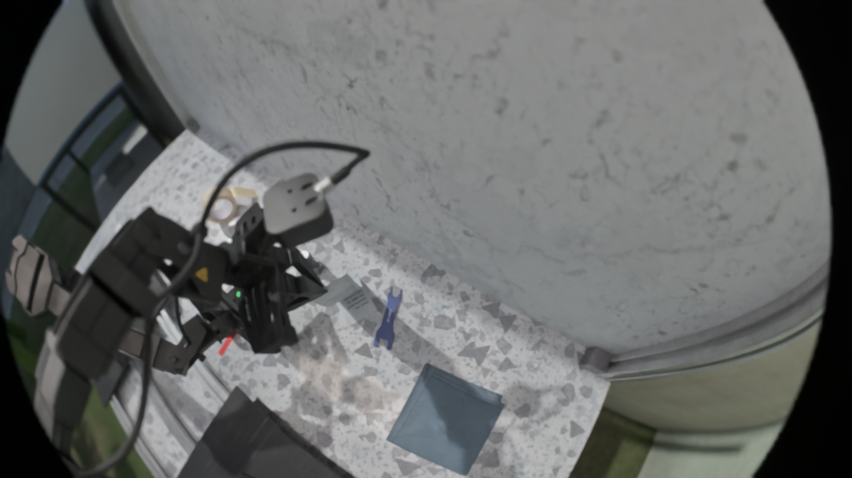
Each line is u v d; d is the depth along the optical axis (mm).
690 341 223
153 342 246
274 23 232
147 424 341
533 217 266
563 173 203
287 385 417
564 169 200
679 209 152
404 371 432
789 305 85
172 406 369
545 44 135
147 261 129
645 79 111
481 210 308
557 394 397
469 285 504
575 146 178
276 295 207
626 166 162
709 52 72
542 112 174
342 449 366
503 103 187
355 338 461
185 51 393
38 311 132
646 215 177
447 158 273
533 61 148
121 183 1392
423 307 486
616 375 352
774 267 101
